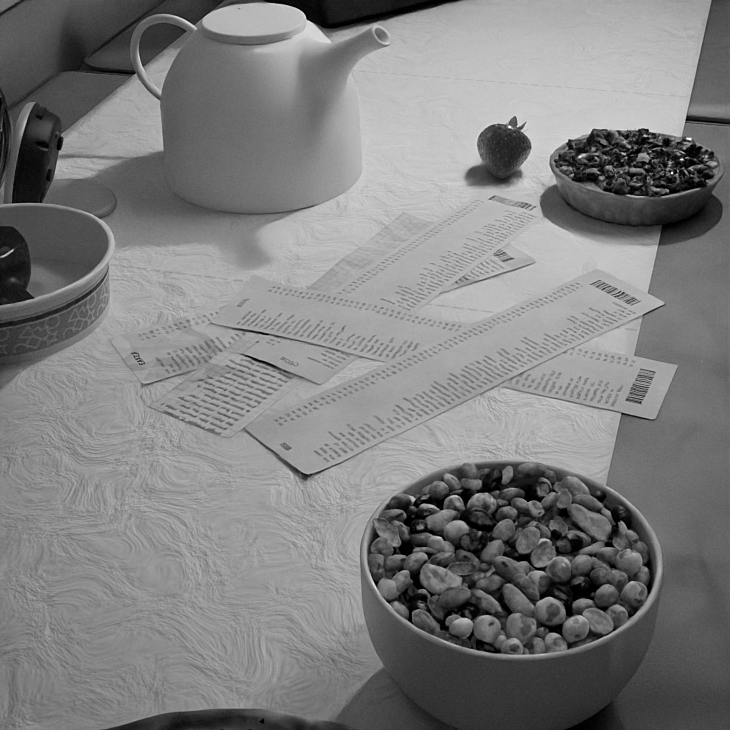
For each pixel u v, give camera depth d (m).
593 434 0.693
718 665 0.552
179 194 0.950
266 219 0.919
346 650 0.564
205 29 0.911
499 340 0.773
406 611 0.493
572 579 0.501
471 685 0.476
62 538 0.632
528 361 0.753
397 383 0.738
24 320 0.752
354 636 0.571
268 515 0.643
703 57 1.177
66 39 1.276
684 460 0.672
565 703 0.481
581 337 0.774
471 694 0.479
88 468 0.679
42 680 0.554
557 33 1.238
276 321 0.796
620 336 0.775
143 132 1.059
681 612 0.579
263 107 0.891
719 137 1.021
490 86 1.125
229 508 0.648
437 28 1.259
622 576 0.504
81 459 0.686
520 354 0.759
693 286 0.824
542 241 0.880
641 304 0.805
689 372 0.741
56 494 0.661
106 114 1.094
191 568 0.612
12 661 0.564
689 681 0.545
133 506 0.652
